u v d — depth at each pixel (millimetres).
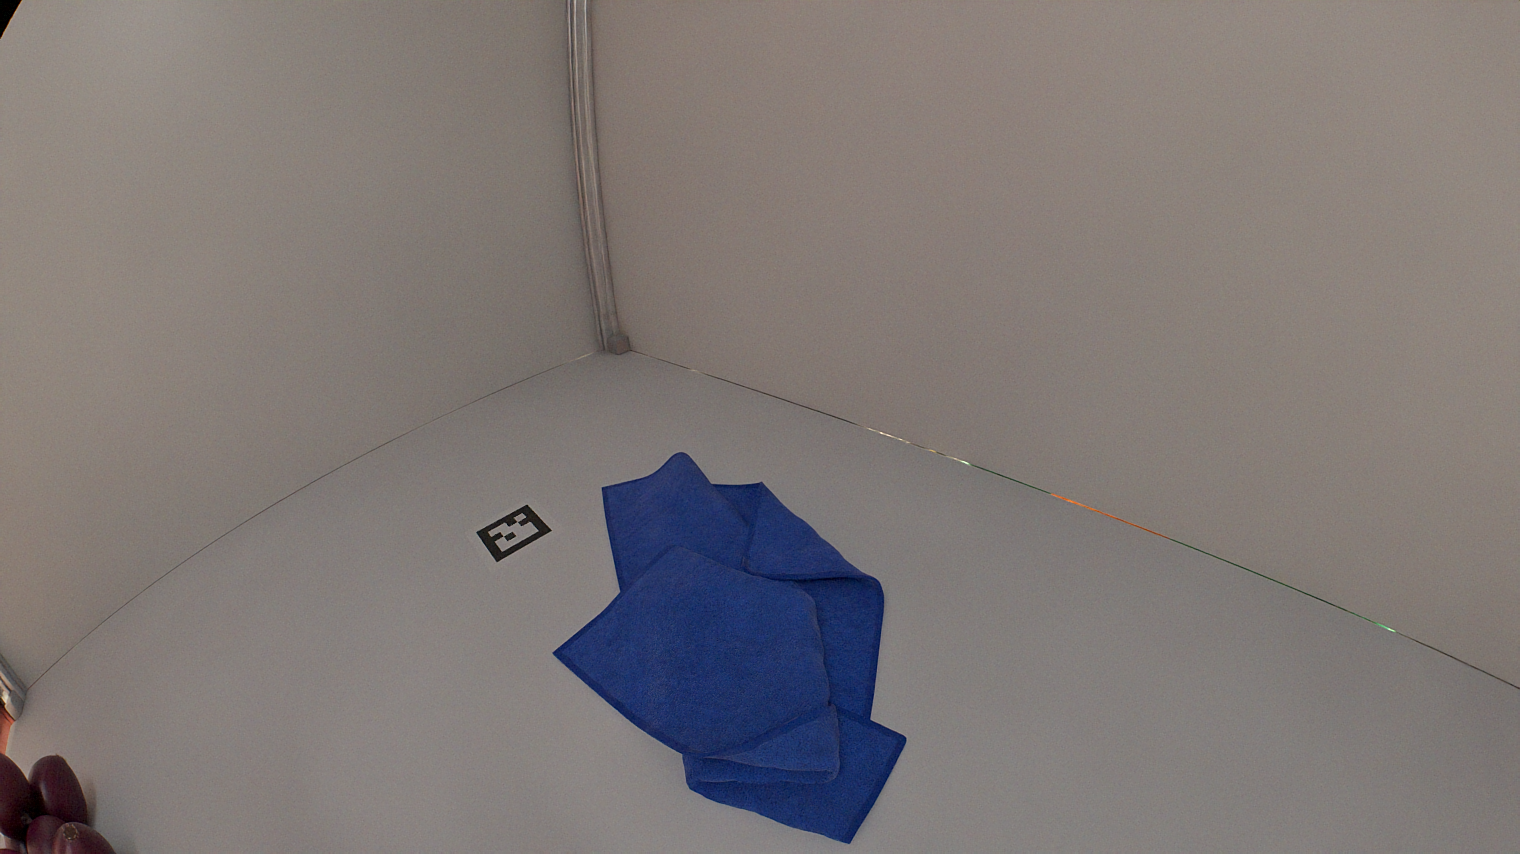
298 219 374
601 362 787
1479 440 152
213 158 240
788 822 217
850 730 267
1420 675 194
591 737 261
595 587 371
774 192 515
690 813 225
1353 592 274
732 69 466
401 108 423
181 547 317
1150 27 228
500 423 613
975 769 244
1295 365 269
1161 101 255
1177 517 386
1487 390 138
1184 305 316
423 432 599
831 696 290
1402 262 173
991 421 478
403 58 389
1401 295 183
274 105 279
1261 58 185
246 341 364
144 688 165
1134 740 242
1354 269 206
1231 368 309
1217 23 192
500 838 196
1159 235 306
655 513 436
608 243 745
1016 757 247
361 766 209
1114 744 242
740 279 604
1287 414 286
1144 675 281
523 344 719
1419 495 209
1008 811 219
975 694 288
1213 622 309
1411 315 181
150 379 251
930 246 438
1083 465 433
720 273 621
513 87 534
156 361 255
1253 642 284
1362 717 194
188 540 327
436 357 607
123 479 230
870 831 217
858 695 290
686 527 420
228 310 331
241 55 204
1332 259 217
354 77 349
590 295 788
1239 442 324
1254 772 197
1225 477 343
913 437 547
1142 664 289
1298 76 172
